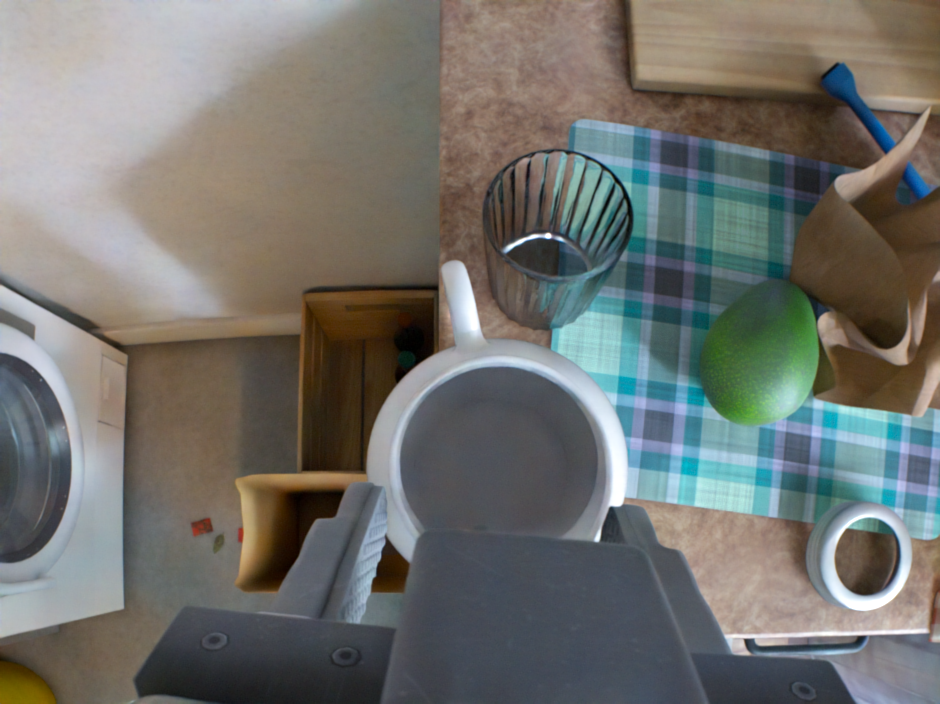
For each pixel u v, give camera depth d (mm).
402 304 1063
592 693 53
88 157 618
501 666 56
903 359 299
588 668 56
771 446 368
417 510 229
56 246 831
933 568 366
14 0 400
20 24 423
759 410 318
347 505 159
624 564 73
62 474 1024
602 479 167
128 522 1317
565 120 370
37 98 511
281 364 1288
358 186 724
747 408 321
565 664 57
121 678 1331
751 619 375
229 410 1297
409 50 483
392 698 53
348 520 150
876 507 348
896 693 932
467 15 370
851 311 322
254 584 983
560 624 62
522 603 65
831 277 320
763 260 364
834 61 344
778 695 83
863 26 342
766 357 303
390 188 730
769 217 363
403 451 225
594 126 367
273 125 590
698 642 113
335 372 1274
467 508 233
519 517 231
